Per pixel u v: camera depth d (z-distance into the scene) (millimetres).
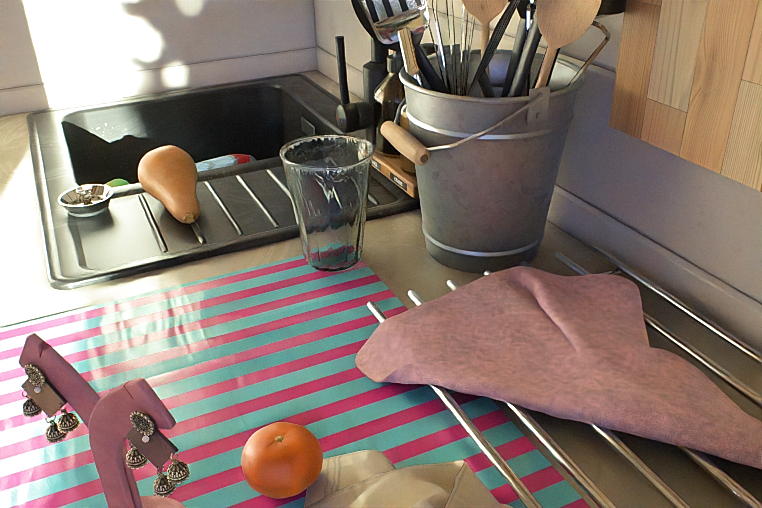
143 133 1253
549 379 541
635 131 633
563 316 603
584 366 547
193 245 786
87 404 390
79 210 837
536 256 750
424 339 591
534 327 603
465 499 440
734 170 548
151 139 1263
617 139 697
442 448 514
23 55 1184
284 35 1354
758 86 513
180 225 828
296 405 557
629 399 500
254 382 583
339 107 971
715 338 620
